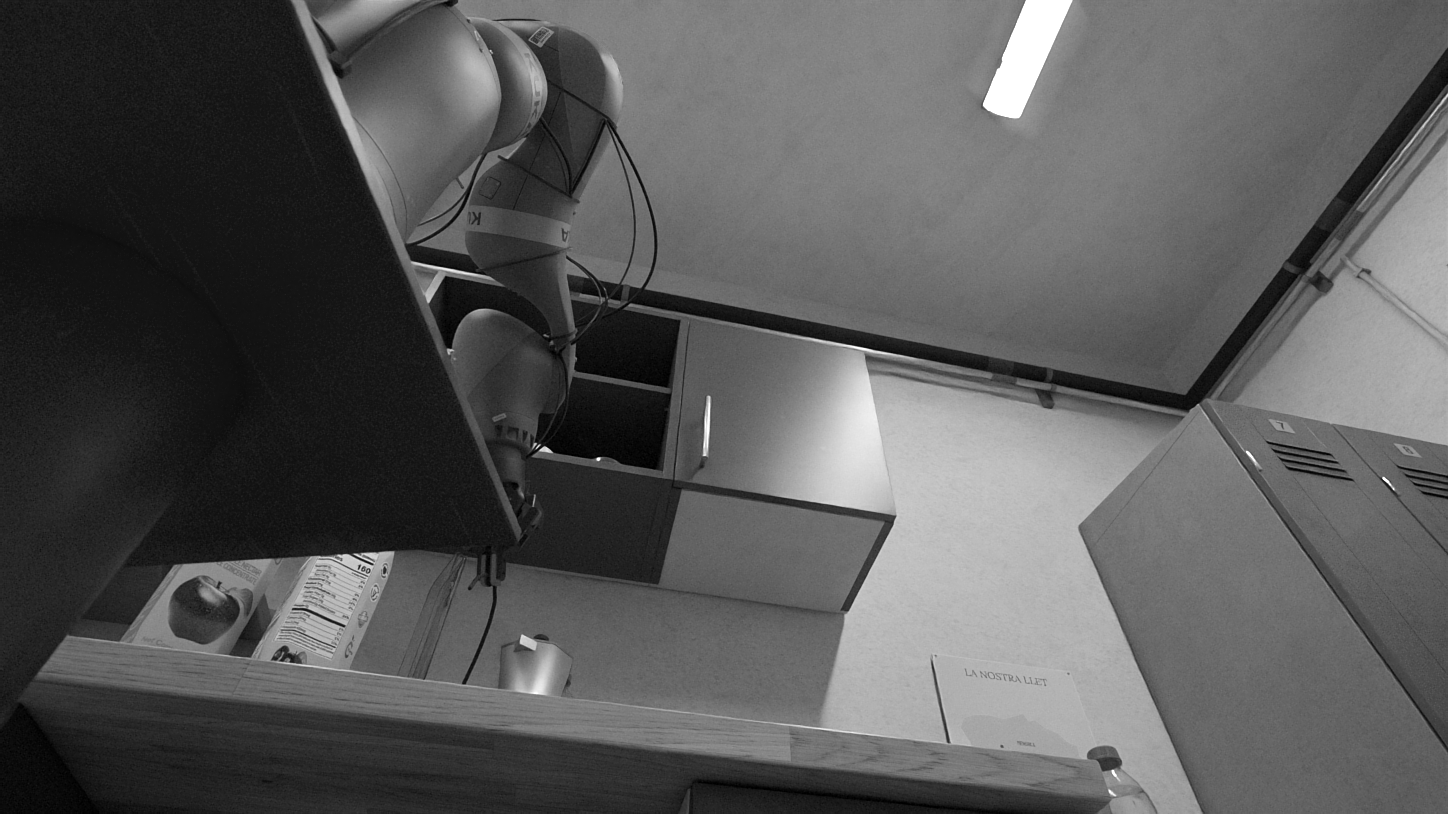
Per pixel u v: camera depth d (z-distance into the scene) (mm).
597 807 732
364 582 787
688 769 682
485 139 651
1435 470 1595
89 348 313
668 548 1455
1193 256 2438
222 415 382
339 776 694
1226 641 1443
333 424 417
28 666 280
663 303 2222
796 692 1434
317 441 425
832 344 2253
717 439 1446
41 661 290
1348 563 1286
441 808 735
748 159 2241
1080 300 2542
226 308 370
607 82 998
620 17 2000
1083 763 744
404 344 384
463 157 610
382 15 553
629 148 2221
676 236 2398
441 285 1632
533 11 1990
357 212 339
